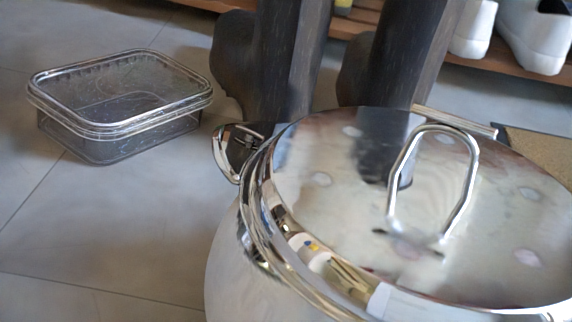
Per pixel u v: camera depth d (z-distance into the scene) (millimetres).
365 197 440
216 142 520
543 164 859
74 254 573
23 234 584
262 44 703
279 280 416
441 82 1053
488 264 403
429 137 532
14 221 596
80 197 639
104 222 615
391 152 499
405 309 367
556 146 910
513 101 1038
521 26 1028
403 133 529
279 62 696
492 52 1037
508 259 411
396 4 687
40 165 672
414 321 367
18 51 872
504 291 385
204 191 683
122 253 584
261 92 723
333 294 381
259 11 699
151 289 553
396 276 377
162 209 646
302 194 429
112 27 996
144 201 651
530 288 392
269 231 417
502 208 461
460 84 1060
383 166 479
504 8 1109
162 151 733
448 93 1020
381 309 370
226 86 863
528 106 1032
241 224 466
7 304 517
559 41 960
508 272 400
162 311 535
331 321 392
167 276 569
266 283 420
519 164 520
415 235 414
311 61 700
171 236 614
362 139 508
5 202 615
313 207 419
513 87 1088
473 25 963
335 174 457
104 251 582
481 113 979
